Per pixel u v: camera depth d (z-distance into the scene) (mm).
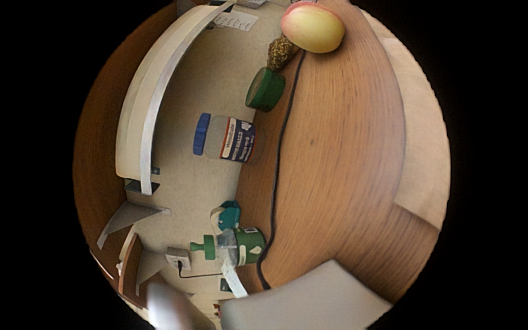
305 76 123
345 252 58
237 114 299
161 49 73
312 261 81
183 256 298
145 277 132
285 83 168
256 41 233
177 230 308
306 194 108
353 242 56
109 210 98
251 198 222
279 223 137
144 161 121
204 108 259
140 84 86
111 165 120
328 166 90
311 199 102
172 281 339
